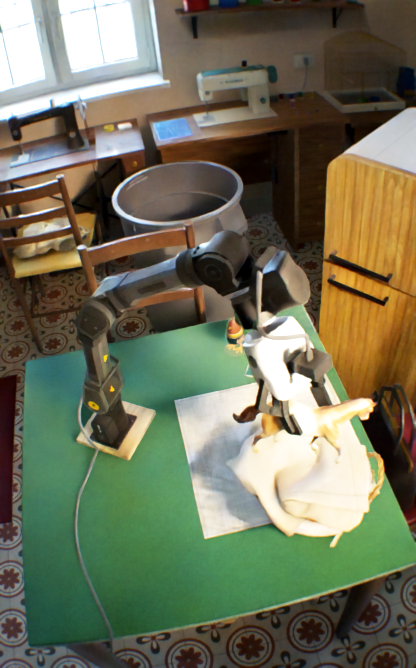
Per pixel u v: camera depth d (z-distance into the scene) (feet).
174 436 4.046
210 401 4.253
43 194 6.585
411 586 5.239
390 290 5.157
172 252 6.909
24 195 6.532
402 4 8.006
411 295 4.999
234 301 2.589
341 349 6.163
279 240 10.016
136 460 3.917
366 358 5.963
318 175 8.635
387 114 8.311
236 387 4.332
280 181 9.499
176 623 3.012
